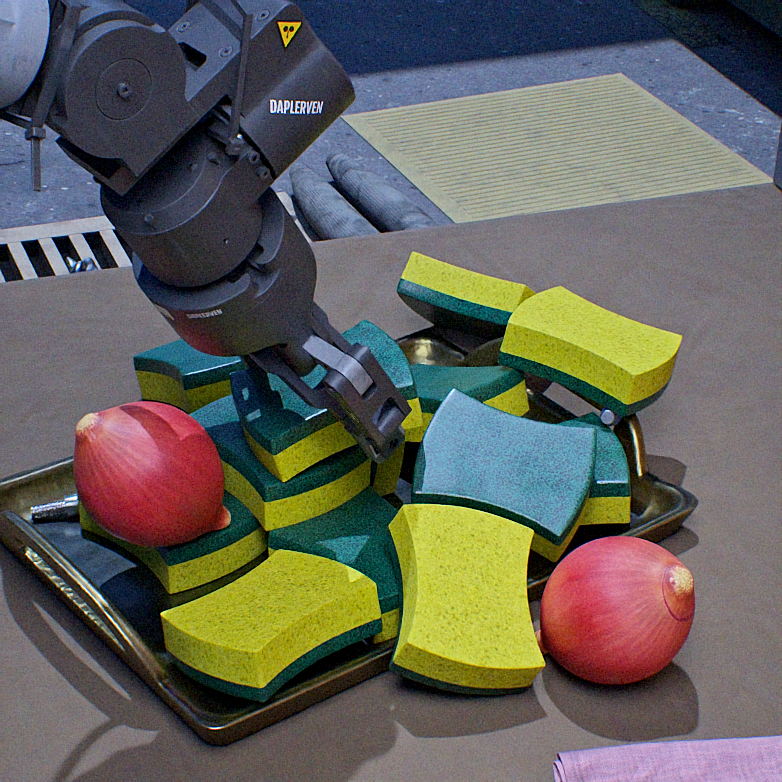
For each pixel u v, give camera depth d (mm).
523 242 1369
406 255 1347
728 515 1091
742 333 1268
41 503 1066
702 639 996
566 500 1004
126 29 773
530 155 3510
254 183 861
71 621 992
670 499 1073
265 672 907
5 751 908
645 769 900
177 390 1133
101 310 1267
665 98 3779
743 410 1187
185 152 847
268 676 909
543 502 1003
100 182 858
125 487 947
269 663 909
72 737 918
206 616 938
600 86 3792
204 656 921
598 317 1117
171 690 918
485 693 945
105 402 1172
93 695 944
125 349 1226
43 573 993
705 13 4185
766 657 985
